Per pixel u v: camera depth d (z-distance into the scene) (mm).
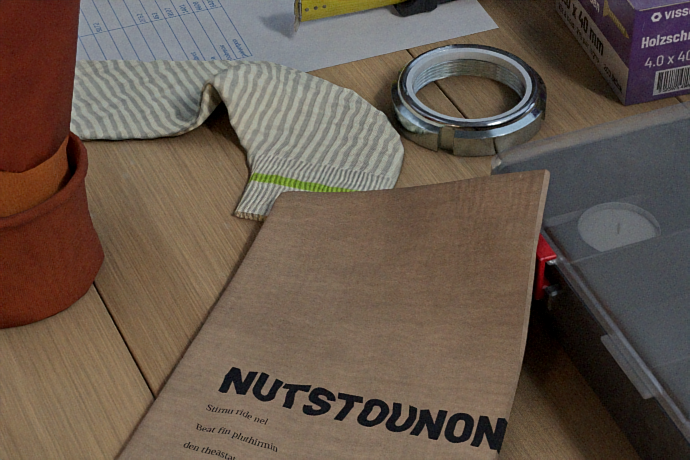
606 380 750
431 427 739
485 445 728
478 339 756
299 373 772
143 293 820
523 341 747
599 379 757
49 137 776
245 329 794
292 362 777
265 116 908
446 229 790
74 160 814
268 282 815
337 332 786
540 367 782
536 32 979
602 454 743
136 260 837
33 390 773
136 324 804
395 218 812
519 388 772
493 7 998
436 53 936
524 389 772
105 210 865
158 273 830
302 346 783
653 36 902
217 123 918
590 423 757
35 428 756
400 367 763
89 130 906
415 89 931
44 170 780
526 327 749
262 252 830
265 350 784
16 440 751
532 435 751
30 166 773
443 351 760
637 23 894
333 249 820
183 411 757
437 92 937
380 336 777
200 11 996
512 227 766
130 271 831
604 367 749
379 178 876
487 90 938
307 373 772
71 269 807
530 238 757
